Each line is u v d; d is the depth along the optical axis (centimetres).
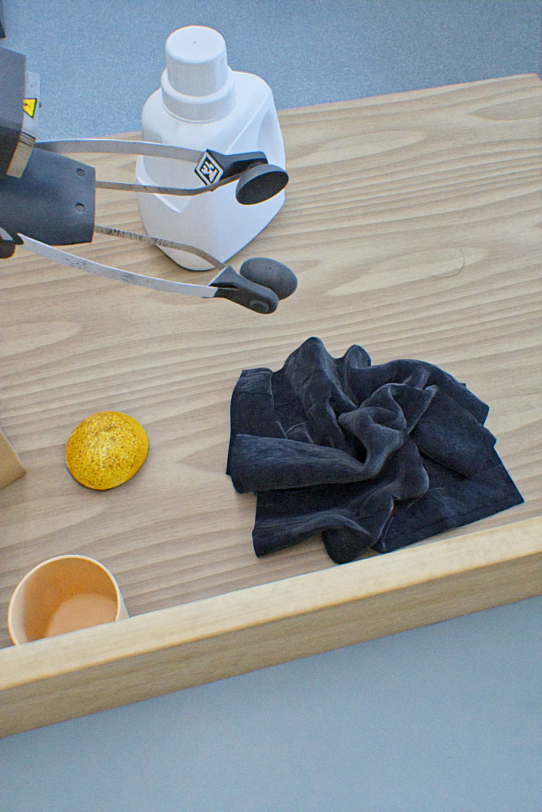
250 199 52.7
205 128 67.1
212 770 41.1
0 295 77.6
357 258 81.7
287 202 85.8
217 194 71.6
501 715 43.0
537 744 42.2
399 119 93.8
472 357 75.4
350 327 76.9
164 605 61.6
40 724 40.9
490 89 97.4
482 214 85.7
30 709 37.3
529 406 72.6
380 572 35.8
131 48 218.9
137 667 35.6
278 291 48.1
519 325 77.7
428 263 81.7
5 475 65.1
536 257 82.6
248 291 47.0
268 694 43.2
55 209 43.2
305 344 70.1
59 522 65.0
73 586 59.5
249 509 66.2
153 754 41.4
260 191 52.8
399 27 228.3
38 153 44.0
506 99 96.5
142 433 67.5
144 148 48.5
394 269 81.1
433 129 93.1
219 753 41.5
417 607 40.2
